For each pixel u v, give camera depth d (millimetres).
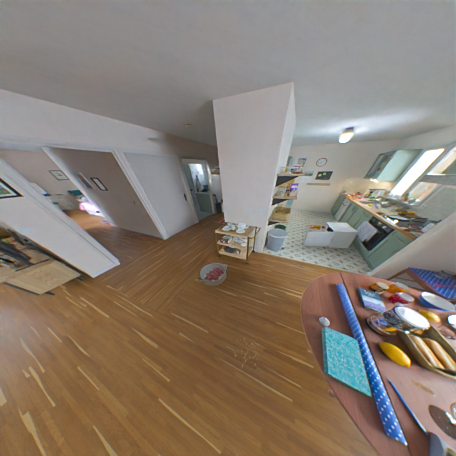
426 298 839
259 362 1007
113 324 1264
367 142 3037
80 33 585
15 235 1724
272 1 479
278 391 875
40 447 705
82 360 1027
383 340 651
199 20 538
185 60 734
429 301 828
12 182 1111
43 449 700
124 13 512
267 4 488
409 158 2369
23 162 4018
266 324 1253
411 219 1795
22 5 484
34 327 1246
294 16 527
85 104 1213
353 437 724
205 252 2348
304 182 4086
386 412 441
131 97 1103
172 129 1990
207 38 612
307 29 577
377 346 629
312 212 4431
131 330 1216
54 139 1240
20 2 475
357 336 643
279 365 991
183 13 513
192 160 5043
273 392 872
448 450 384
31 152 4091
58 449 699
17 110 1051
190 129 1998
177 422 771
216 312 1362
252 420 775
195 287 1653
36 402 842
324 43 642
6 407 825
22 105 1063
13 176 1109
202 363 1005
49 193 4567
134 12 509
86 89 989
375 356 596
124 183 2040
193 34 593
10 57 705
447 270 1361
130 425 763
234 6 493
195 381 920
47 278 1474
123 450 695
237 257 2008
